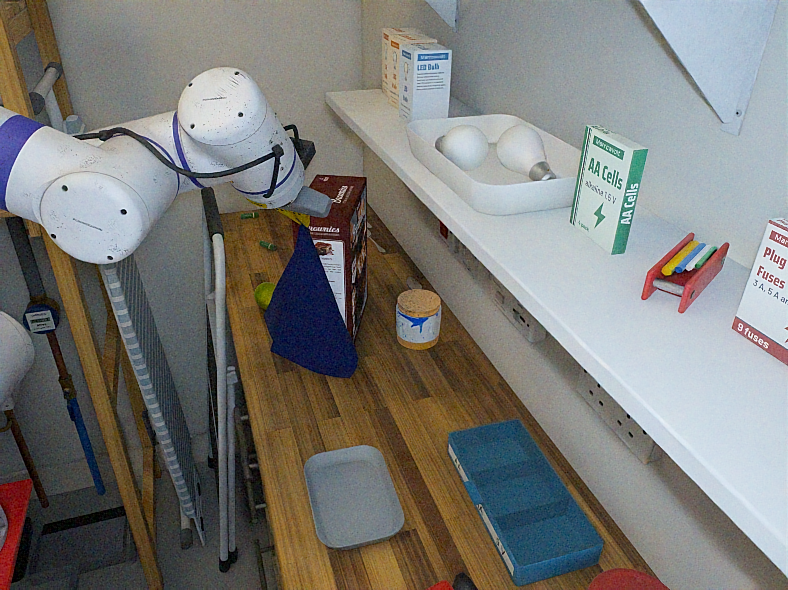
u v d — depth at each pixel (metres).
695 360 0.455
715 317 0.506
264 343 1.206
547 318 0.515
